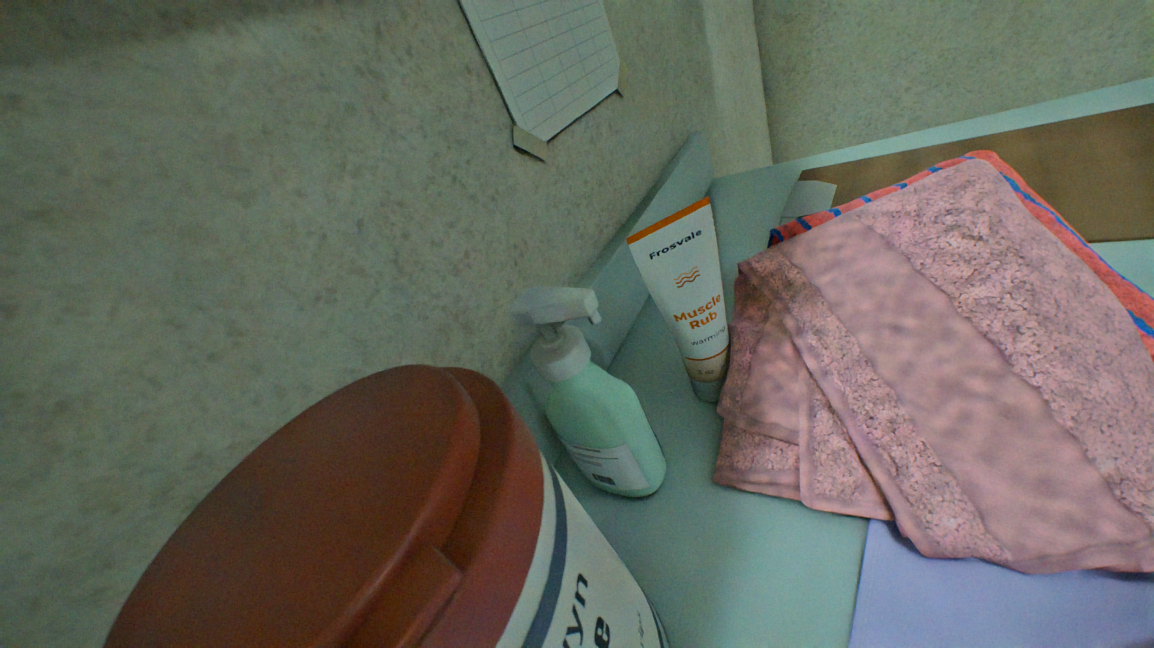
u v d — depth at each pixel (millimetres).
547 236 350
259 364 184
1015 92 868
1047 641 151
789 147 1133
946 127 479
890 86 953
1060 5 768
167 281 160
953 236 206
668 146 561
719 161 755
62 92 139
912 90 940
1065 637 150
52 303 137
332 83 209
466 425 106
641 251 245
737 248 461
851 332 220
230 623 82
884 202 238
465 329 279
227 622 83
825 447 217
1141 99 374
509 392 288
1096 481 155
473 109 283
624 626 146
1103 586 156
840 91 1001
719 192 603
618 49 448
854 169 485
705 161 617
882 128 1011
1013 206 201
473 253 284
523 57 319
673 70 574
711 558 224
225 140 174
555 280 359
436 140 259
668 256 250
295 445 131
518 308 203
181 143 163
